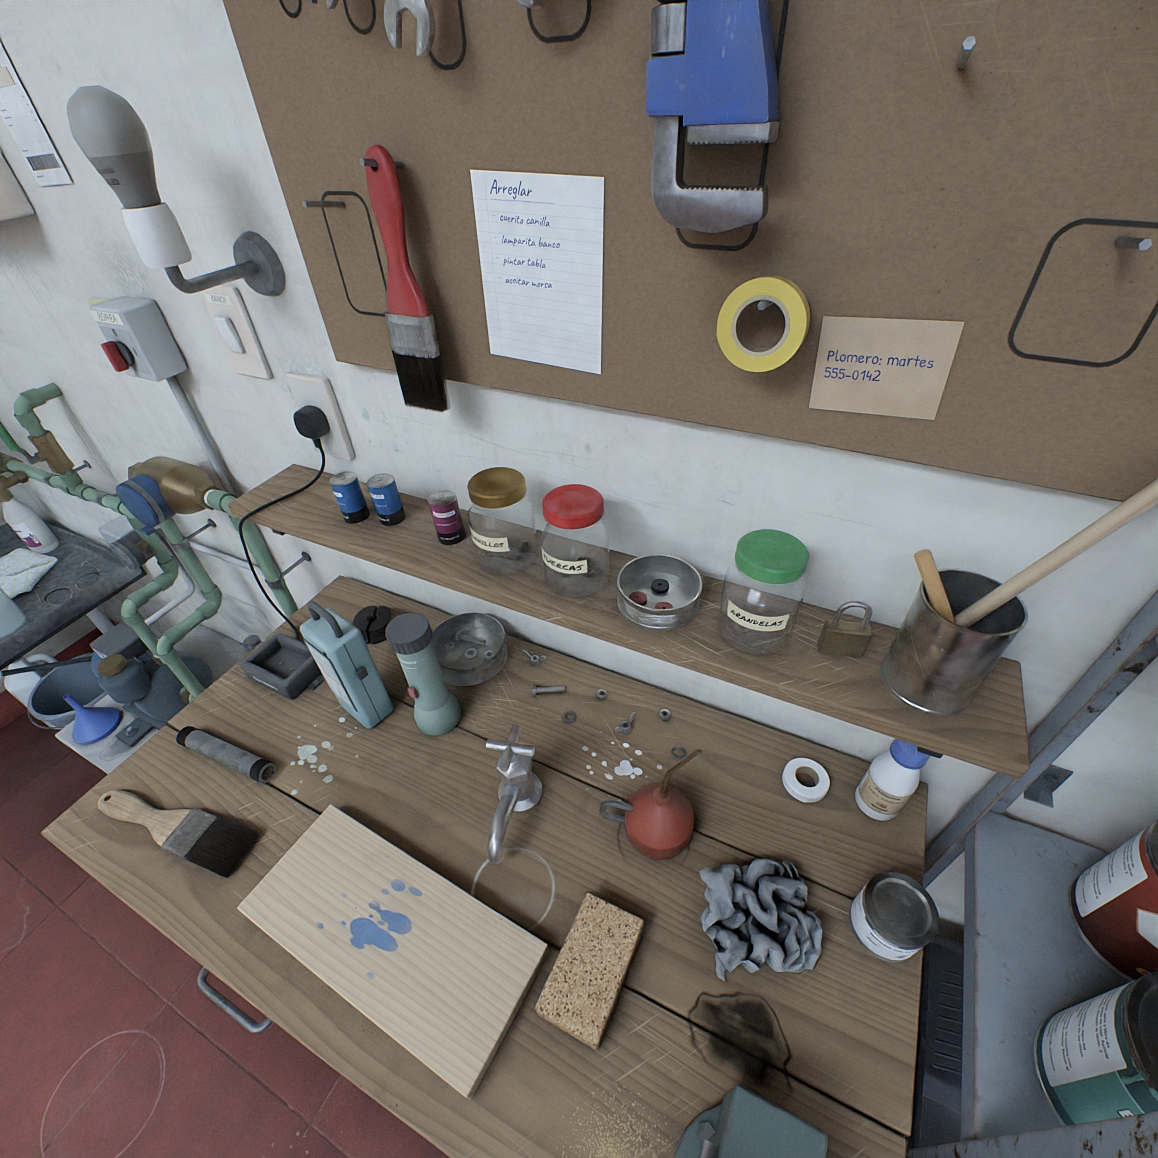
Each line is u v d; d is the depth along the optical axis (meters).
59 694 1.695
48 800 1.620
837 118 0.336
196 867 0.622
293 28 0.443
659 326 0.465
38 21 0.569
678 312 0.451
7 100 0.655
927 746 0.467
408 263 0.501
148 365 0.784
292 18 0.439
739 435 0.515
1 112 0.673
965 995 0.524
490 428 0.644
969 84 0.303
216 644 1.514
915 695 0.471
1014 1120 0.442
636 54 0.360
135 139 0.482
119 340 0.775
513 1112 0.462
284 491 0.782
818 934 0.526
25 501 1.632
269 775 0.702
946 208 0.340
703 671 0.535
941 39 0.297
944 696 0.457
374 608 0.890
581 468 0.621
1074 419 0.376
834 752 0.698
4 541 1.606
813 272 0.393
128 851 0.638
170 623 1.720
